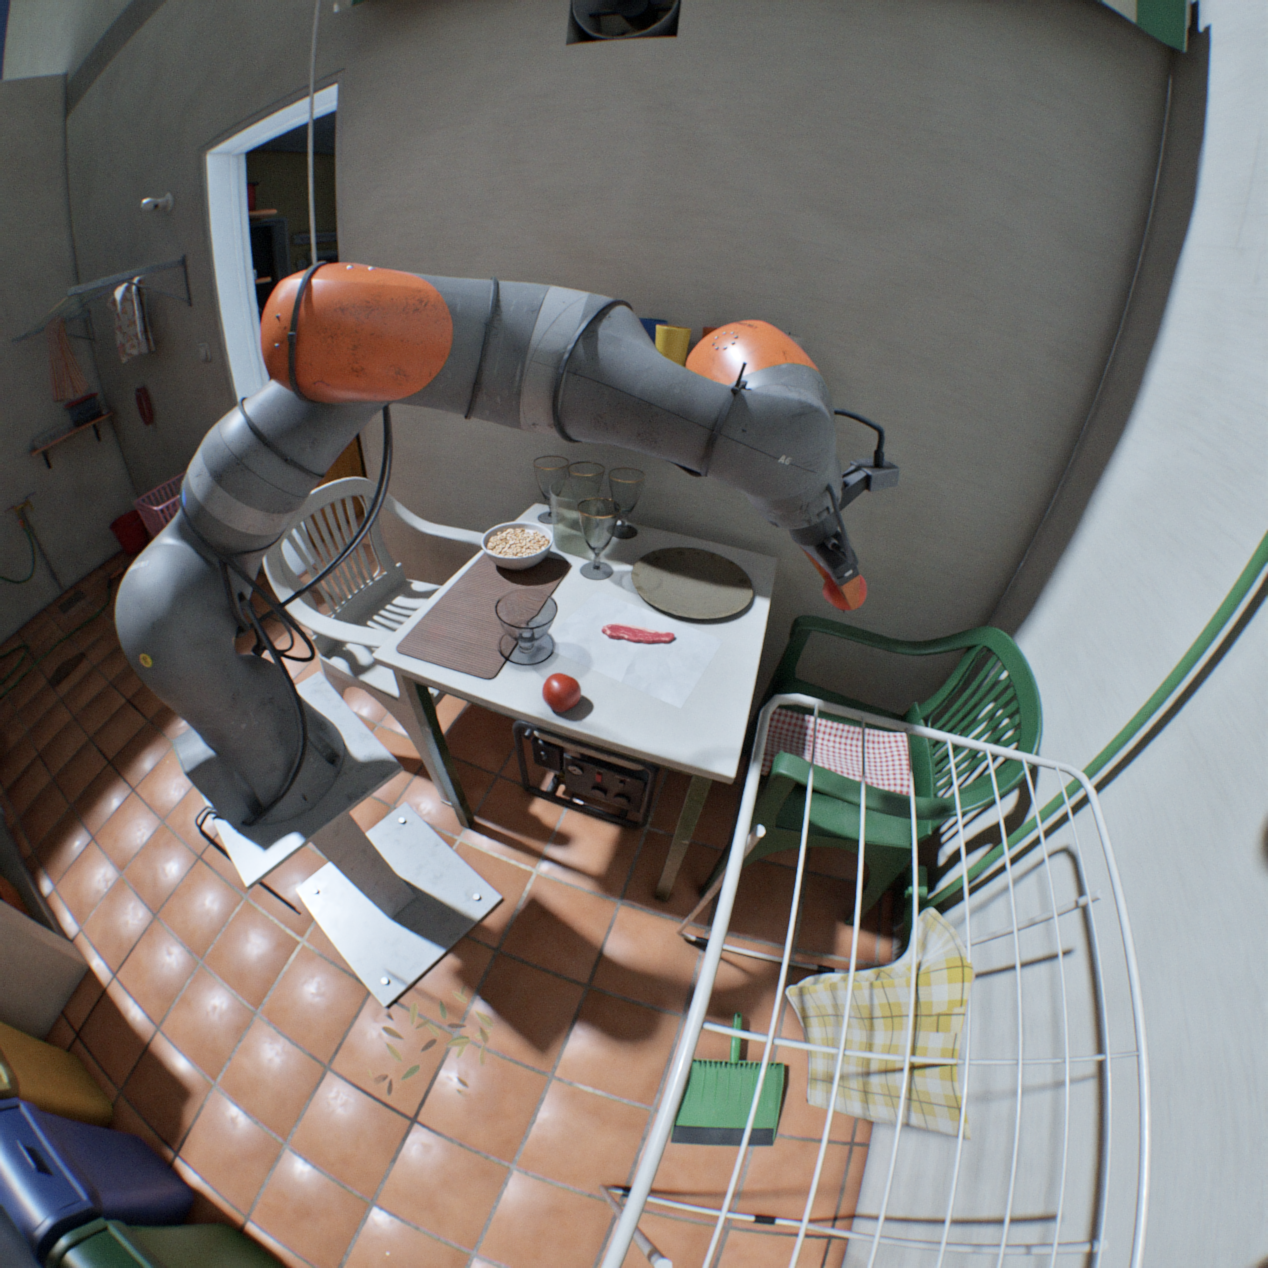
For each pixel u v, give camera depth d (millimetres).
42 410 1404
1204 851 342
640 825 1365
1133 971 312
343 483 1244
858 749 1147
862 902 1106
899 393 945
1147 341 564
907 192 674
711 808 1469
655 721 808
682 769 761
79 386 1280
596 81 671
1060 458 878
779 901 1238
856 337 904
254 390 1602
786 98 618
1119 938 429
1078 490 830
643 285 968
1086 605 760
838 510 446
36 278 1007
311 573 1186
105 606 1817
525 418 386
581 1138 730
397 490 1558
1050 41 322
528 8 553
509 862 1271
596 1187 639
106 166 825
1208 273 360
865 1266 409
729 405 343
